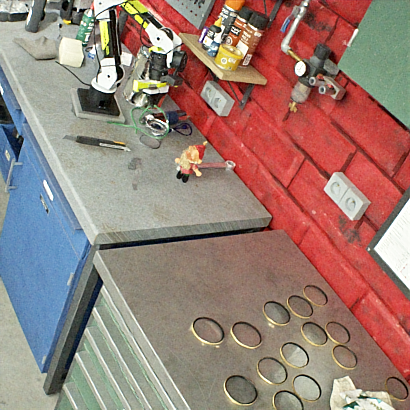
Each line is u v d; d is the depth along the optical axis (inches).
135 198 65.73
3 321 86.07
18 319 81.73
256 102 77.47
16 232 79.36
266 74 75.32
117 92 85.28
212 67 71.03
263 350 54.34
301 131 71.23
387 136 60.91
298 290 64.30
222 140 83.20
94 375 60.41
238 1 73.71
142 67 80.82
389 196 61.24
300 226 72.17
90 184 64.39
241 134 80.01
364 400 50.96
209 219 68.40
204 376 48.81
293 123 72.18
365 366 58.10
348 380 54.97
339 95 62.85
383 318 62.24
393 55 47.88
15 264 80.68
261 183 77.38
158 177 71.23
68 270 65.54
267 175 76.80
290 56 71.53
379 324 62.86
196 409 45.48
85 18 90.55
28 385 78.72
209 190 73.57
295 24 67.02
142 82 71.22
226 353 52.12
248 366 51.84
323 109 67.98
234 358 51.99
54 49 87.08
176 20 90.44
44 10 98.14
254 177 78.62
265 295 61.26
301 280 66.07
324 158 68.40
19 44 85.02
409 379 60.03
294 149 72.62
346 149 65.64
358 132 64.15
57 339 72.00
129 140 75.47
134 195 66.11
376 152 62.30
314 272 68.45
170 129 80.78
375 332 63.28
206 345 51.96
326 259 69.01
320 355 56.87
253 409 47.78
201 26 84.51
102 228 59.24
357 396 52.68
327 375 54.82
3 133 108.56
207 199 71.70
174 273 58.23
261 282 62.79
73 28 99.30
